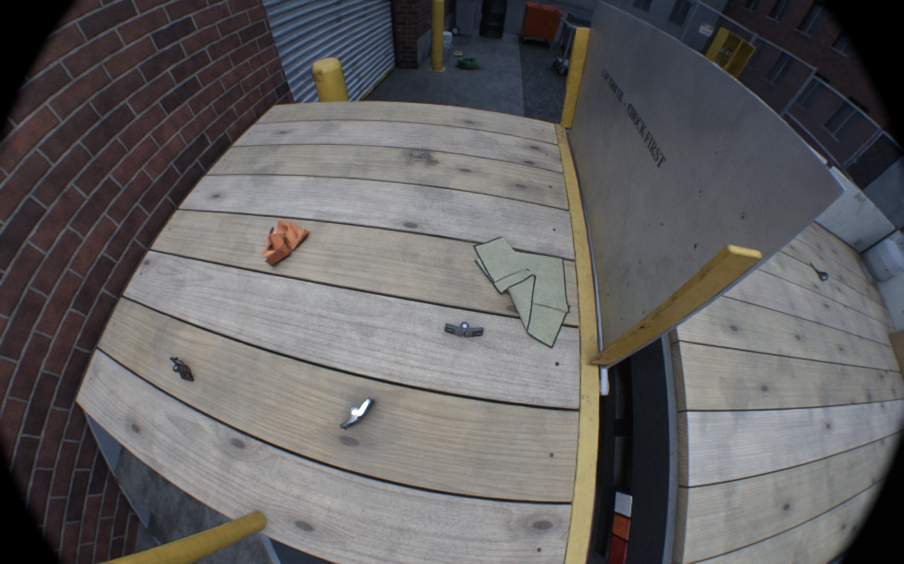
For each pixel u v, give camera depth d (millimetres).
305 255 688
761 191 173
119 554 417
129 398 455
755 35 2884
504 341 600
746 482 415
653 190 399
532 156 933
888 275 692
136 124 520
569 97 872
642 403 672
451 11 4402
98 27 259
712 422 501
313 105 1114
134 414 439
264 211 763
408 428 506
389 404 526
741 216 204
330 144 943
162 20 432
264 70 999
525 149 953
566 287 672
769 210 165
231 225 736
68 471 341
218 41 687
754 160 177
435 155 905
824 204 107
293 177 841
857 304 728
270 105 1138
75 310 435
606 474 806
